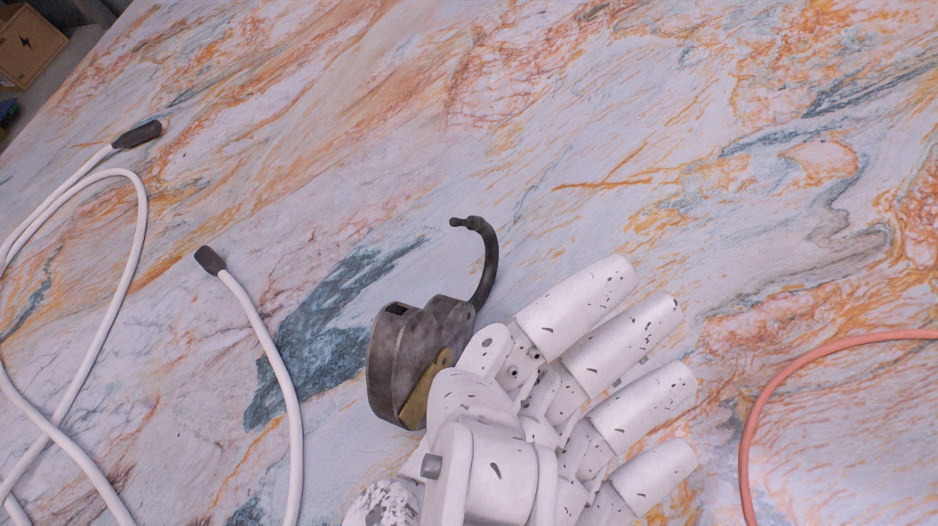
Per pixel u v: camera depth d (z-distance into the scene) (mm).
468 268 297
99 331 378
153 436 321
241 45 524
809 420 205
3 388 386
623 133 304
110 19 1371
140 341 367
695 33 321
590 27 356
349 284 323
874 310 215
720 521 200
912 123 247
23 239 486
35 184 540
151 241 419
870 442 195
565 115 326
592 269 138
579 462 151
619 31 345
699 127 287
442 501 69
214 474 292
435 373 241
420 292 301
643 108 307
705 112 291
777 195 253
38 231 491
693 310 242
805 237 239
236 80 494
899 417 196
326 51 462
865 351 210
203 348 342
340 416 281
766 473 202
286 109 441
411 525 108
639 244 267
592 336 150
